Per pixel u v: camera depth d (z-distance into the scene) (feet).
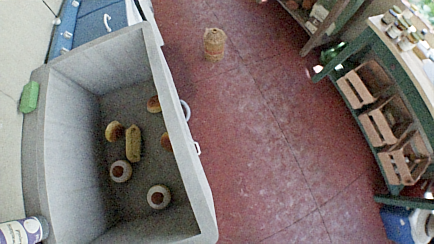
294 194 3.305
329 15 3.304
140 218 1.627
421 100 1.701
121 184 1.850
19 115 1.186
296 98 4.304
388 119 2.911
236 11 5.831
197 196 0.977
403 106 2.864
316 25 4.134
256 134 3.934
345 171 3.417
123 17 2.221
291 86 4.462
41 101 1.289
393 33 1.885
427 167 2.318
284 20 5.623
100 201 1.520
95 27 2.172
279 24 5.526
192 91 4.464
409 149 2.803
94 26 2.184
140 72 2.281
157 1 6.260
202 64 4.828
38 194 0.930
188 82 4.584
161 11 5.951
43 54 1.745
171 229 1.085
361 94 3.205
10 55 1.184
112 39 1.590
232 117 4.132
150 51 1.474
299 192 3.315
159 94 1.286
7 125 1.013
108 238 1.148
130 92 2.391
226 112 4.191
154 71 1.378
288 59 4.858
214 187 3.458
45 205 0.901
